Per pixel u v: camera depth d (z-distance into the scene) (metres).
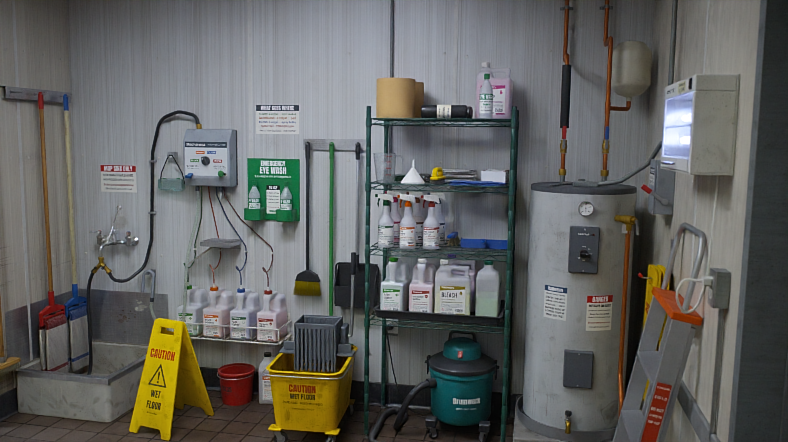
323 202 4.082
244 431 3.751
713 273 2.065
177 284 4.340
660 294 2.609
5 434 3.670
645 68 3.365
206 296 4.272
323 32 3.964
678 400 2.596
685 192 2.697
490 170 3.662
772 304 1.848
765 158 1.810
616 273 3.273
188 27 4.128
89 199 4.398
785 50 1.771
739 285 1.953
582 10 3.665
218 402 4.156
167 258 4.333
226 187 4.196
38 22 4.038
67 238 4.368
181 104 4.194
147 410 3.699
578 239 3.214
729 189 2.089
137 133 4.276
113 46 4.242
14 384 3.933
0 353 3.768
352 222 4.059
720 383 2.105
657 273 2.835
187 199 4.258
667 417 2.422
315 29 3.972
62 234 4.320
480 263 3.933
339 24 3.940
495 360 3.720
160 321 3.779
